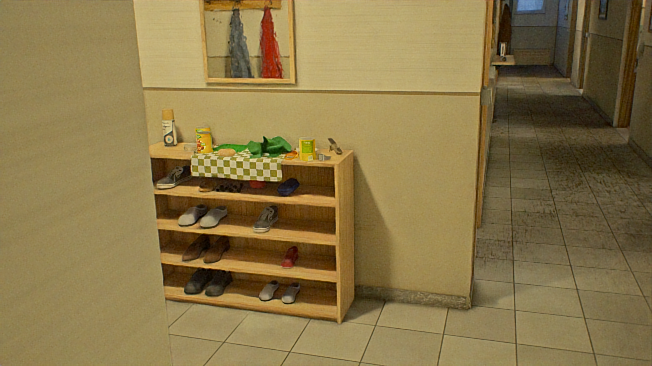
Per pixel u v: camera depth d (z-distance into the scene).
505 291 3.206
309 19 2.847
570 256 3.649
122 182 0.148
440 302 3.041
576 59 11.953
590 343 2.686
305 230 2.950
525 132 7.489
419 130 2.840
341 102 2.914
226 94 3.080
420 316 2.957
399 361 2.576
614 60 7.915
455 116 2.774
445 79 2.741
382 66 2.808
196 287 3.145
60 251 0.128
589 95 9.924
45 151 0.122
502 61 5.318
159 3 3.049
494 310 3.002
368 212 3.031
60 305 0.129
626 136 7.121
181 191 2.981
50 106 0.123
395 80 2.808
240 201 3.183
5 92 0.112
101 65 0.138
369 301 3.124
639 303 3.045
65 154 0.128
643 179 5.286
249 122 3.085
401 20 2.726
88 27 0.133
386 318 2.945
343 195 2.802
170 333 2.846
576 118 8.403
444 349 2.661
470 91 2.723
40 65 0.120
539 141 6.945
